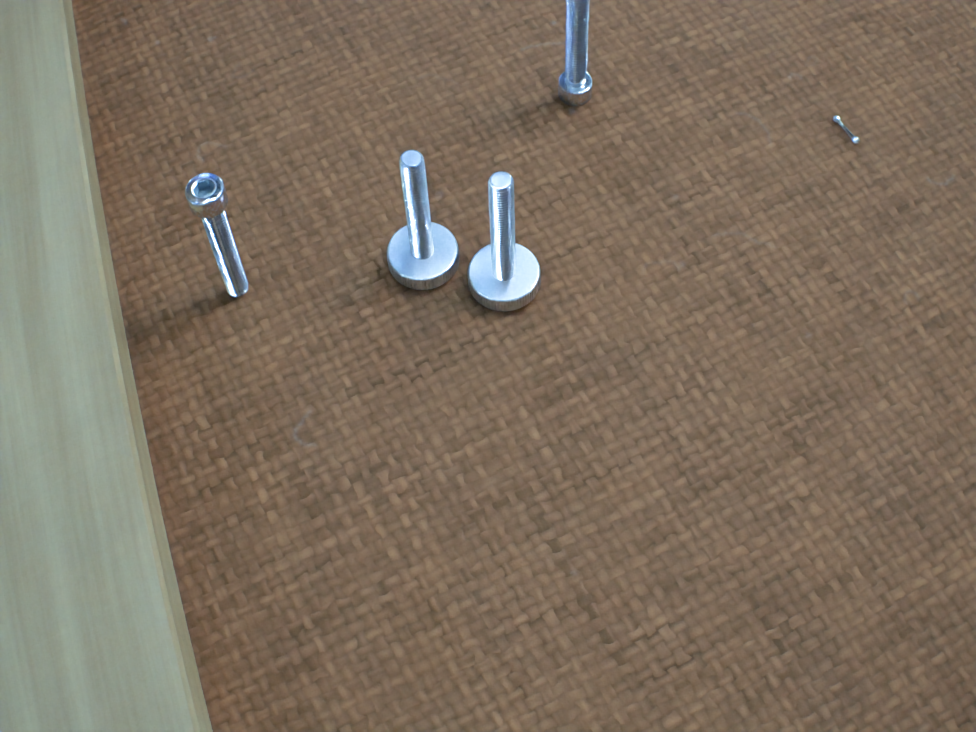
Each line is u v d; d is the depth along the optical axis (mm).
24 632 371
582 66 475
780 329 444
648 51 503
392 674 390
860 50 503
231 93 498
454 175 477
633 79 497
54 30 485
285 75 502
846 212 466
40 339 419
